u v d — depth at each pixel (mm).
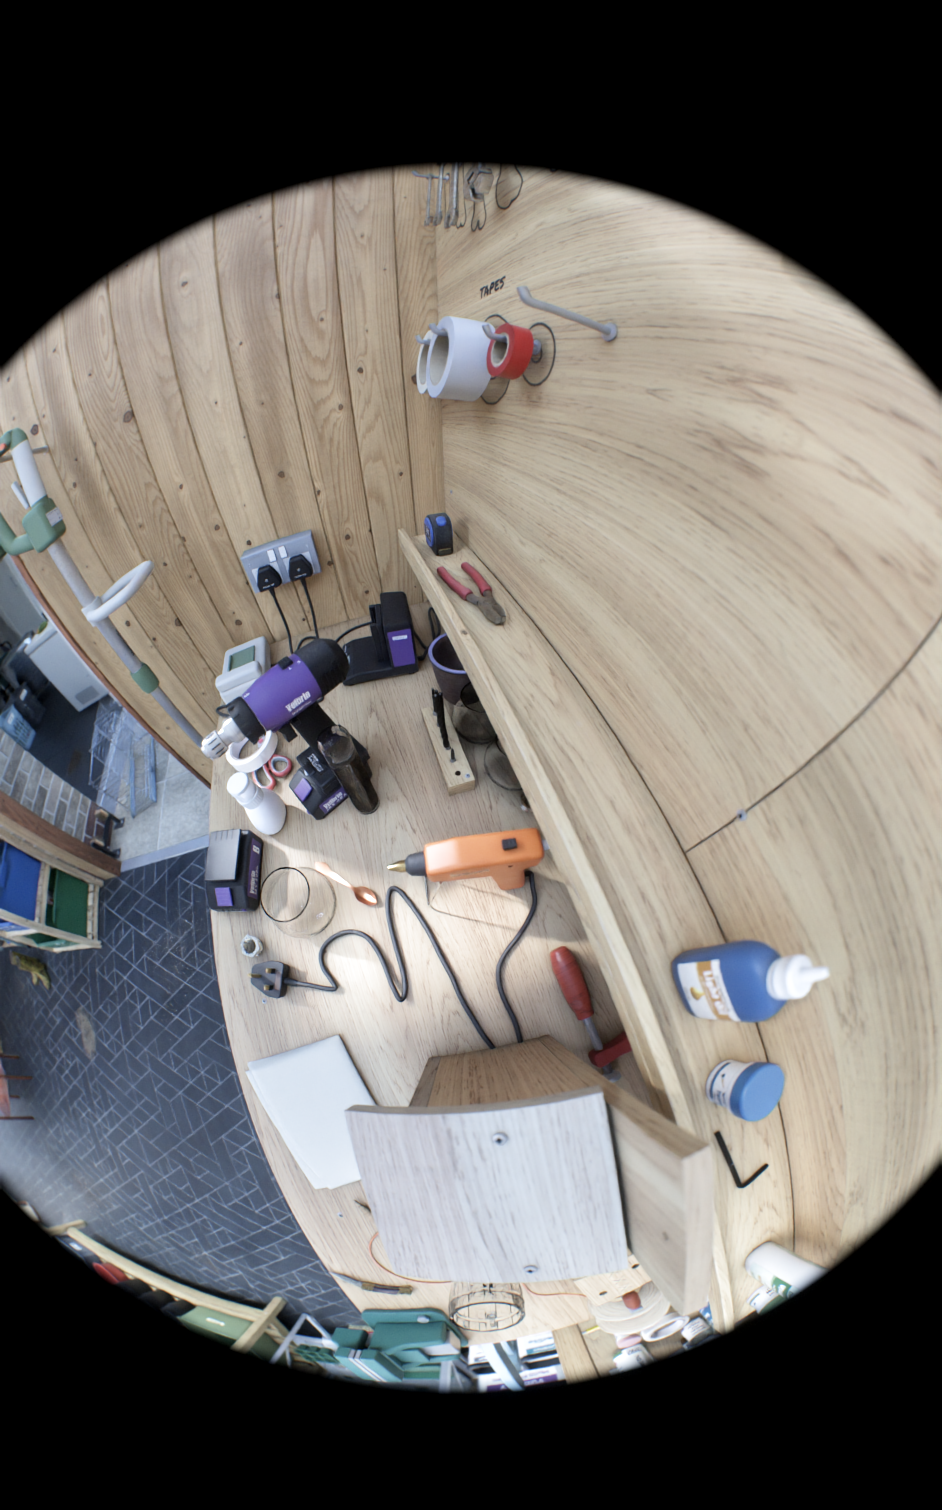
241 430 348
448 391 255
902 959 74
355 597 754
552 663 401
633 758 326
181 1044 973
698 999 189
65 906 1023
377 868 490
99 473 255
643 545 215
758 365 51
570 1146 136
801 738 145
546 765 328
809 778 144
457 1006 394
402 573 741
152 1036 962
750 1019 140
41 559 290
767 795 192
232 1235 430
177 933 1239
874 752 98
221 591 603
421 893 471
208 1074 923
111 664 586
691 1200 56
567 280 82
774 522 110
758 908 197
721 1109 157
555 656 407
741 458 104
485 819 527
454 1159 146
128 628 547
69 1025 853
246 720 334
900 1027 60
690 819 263
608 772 323
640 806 304
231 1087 911
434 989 405
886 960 85
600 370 143
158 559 470
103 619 398
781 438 74
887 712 86
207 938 1243
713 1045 191
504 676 389
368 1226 209
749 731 183
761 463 95
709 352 67
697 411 107
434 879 352
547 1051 301
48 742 1912
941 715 55
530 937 438
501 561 468
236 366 236
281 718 363
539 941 435
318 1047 353
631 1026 210
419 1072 348
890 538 51
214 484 411
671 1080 166
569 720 356
